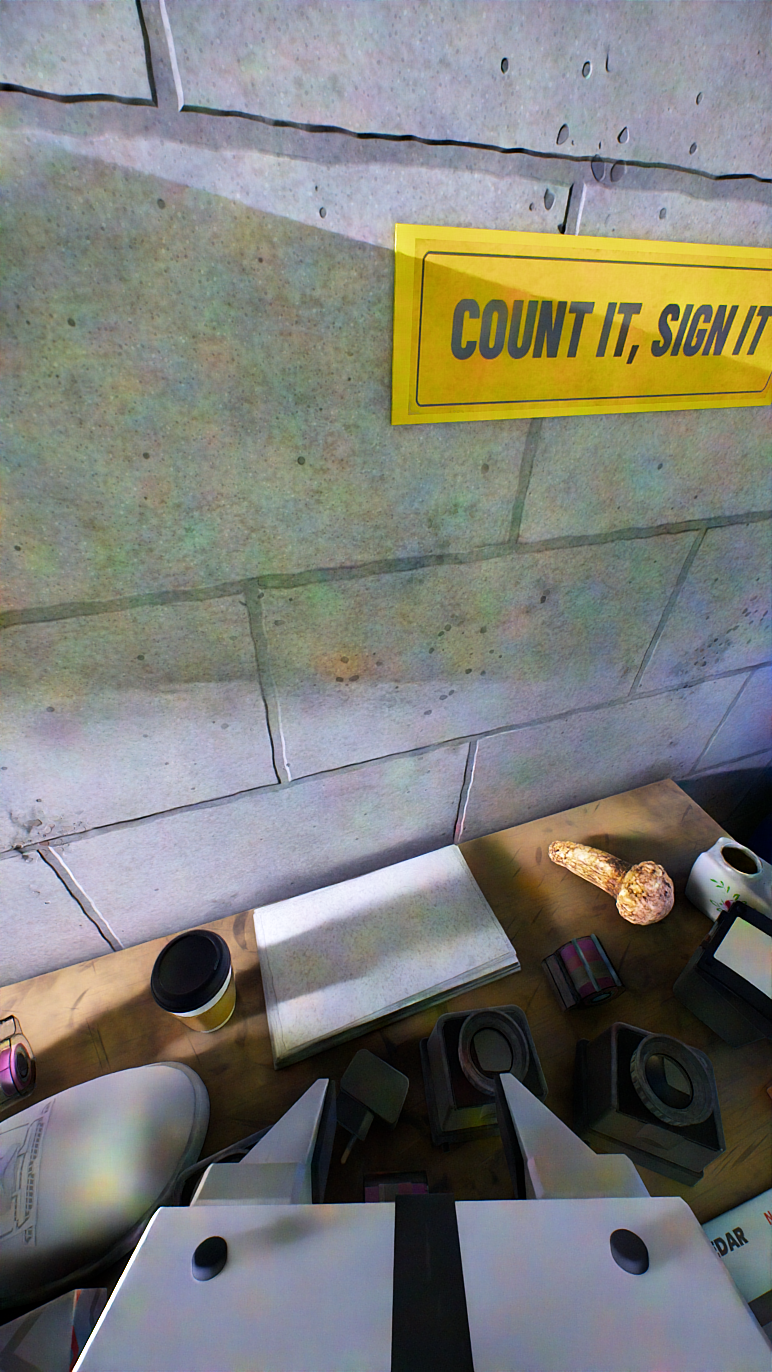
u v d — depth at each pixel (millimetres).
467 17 210
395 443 307
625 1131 378
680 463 392
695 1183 381
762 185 289
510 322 285
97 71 187
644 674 553
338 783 488
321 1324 76
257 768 437
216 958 416
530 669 482
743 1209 375
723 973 421
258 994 491
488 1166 396
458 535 363
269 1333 76
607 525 405
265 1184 107
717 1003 435
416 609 391
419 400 293
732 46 246
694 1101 359
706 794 831
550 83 231
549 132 242
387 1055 453
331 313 256
